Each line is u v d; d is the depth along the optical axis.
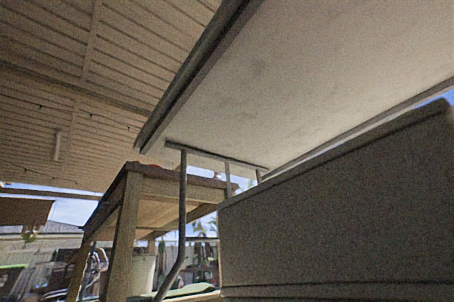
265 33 0.491
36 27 2.262
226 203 0.630
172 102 0.649
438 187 0.285
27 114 3.346
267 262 0.463
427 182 0.294
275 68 0.580
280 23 0.474
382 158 0.342
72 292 1.718
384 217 0.320
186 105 0.674
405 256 0.292
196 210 1.656
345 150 0.393
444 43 0.564
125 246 0.873
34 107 3.230
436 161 0.292
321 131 0.873
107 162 4.786
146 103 3.301
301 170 0.456
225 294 0.539
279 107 0.721
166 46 2.517
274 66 0.574
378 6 0.464
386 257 0.307
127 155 4.562
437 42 0.559
